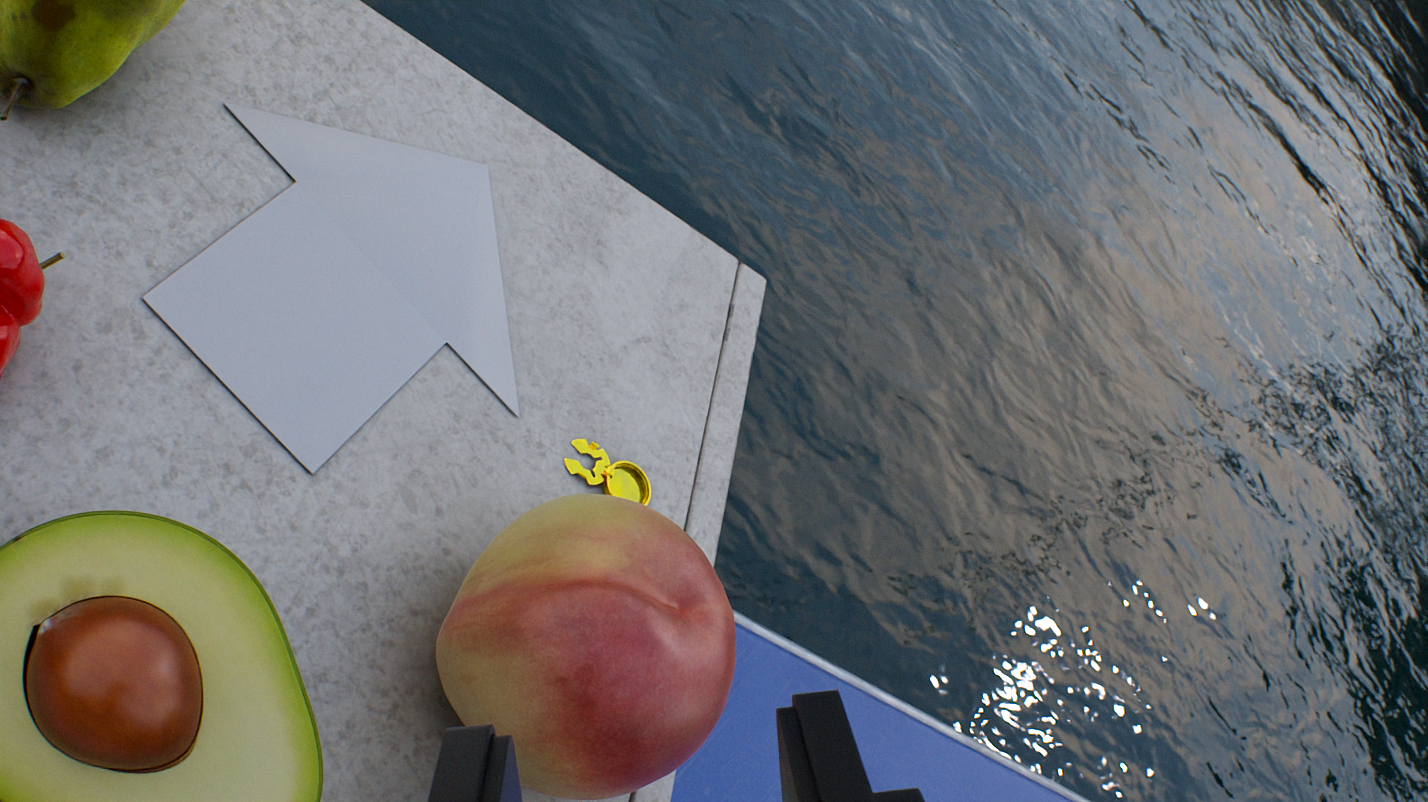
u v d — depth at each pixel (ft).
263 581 1.167
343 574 1.222
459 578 1.301
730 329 1.700
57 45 1.117
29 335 1.110
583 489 1.446
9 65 1.129
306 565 1.201
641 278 1.632
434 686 1.237
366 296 1.355
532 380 1.459
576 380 1.500
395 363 1.346
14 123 1.172
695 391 1.616
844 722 0.465
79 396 1.120
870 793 0.419
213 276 1.248
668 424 1.565
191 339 1.207
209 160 1.298
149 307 1.196
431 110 1.517
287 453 1.232
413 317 1.383
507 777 0.465
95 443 1.114
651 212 1.691
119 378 1.151
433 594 1.275
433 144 1.499
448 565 1.299
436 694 1.235
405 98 1.498
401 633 1.237
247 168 1.324
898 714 2.200
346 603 1.212
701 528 1.533
